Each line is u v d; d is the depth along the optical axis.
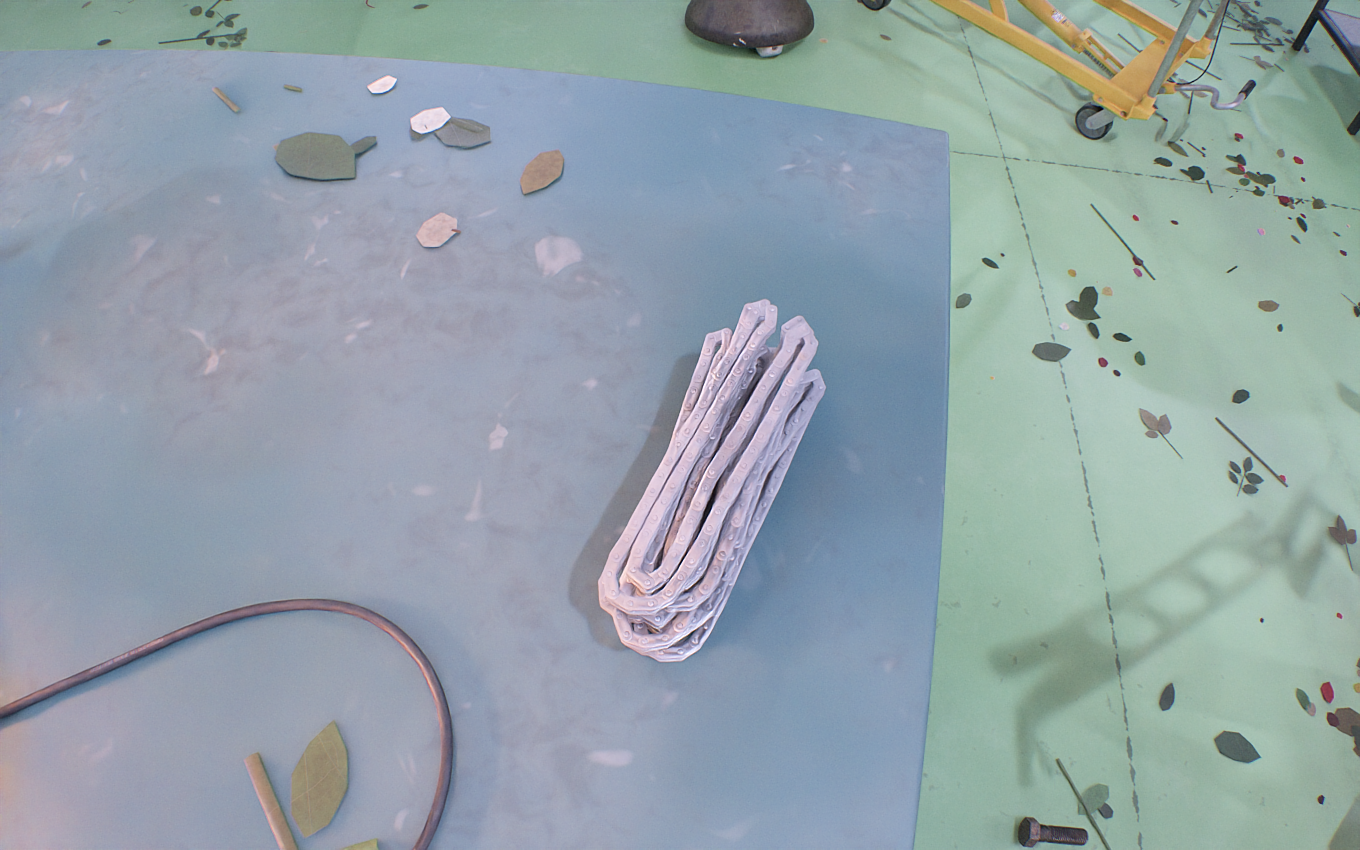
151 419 0.425
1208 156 1.728
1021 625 1.165
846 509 0.403
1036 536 1.238
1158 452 1.316
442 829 0.325
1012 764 1.061
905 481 0.411
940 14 1.970
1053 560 1.217
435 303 0.466
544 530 0.396
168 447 0.416
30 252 0.493
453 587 0.381
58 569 0.378
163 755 0.334
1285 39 2.047
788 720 0.351
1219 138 1.767
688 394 0.391
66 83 0.595
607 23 1.909
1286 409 1.365
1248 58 1.972
